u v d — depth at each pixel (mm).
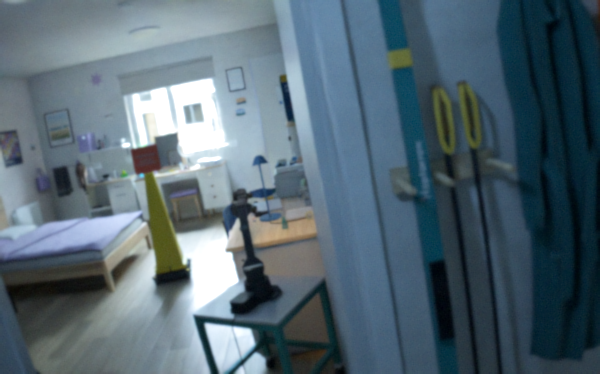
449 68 1103
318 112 1288
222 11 5153
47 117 6548
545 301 1092
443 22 1093
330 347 2275
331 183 1306
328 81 1071
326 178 1303
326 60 1065
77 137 6364
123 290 4099
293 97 2070
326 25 1059
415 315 1143
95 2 3581
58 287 4169
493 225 1142
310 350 2631
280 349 1867
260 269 2140
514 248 1153
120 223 4846
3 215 5189
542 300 1098
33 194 6119
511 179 1137
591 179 1040
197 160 6809
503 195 1139
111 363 2723
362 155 1088
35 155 6379
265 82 5604
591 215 1047
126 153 6709
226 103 6783
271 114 5639
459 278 1146
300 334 2597
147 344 2964
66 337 3160
